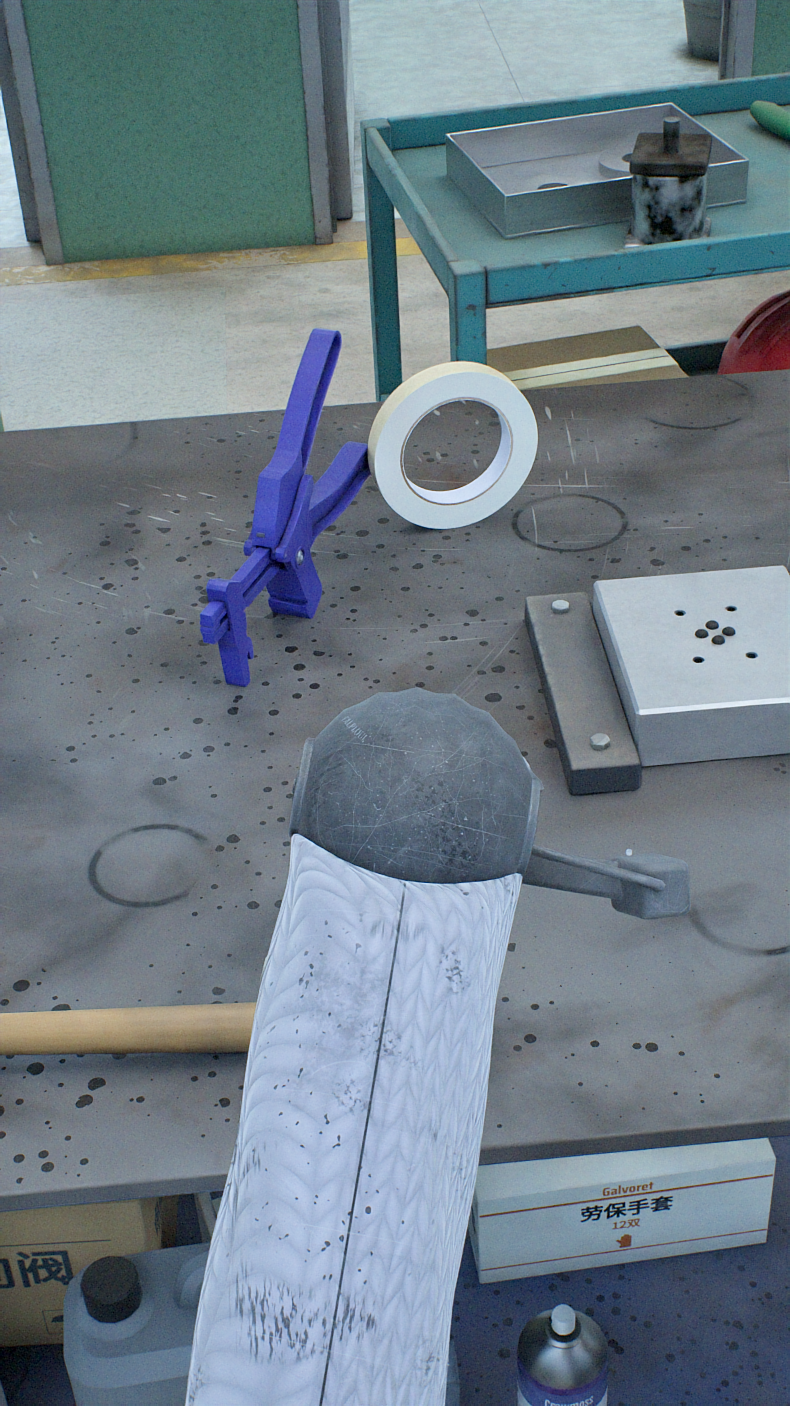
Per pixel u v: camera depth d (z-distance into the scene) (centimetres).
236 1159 47.8
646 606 107.4
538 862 58.7
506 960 89.2
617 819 97.7
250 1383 44.1
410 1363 44.8
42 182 380.2
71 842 98.2
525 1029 85.4
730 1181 148.1
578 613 110.8
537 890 93.3
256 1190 46.2
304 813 51.5
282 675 110.3
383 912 48.6
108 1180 79.2
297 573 111.8
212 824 98.9
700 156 167.3
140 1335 125.4
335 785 50.5
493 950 49.7
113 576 120.7
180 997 88.2
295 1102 46.8
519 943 90.2
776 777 100.0
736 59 377.3
